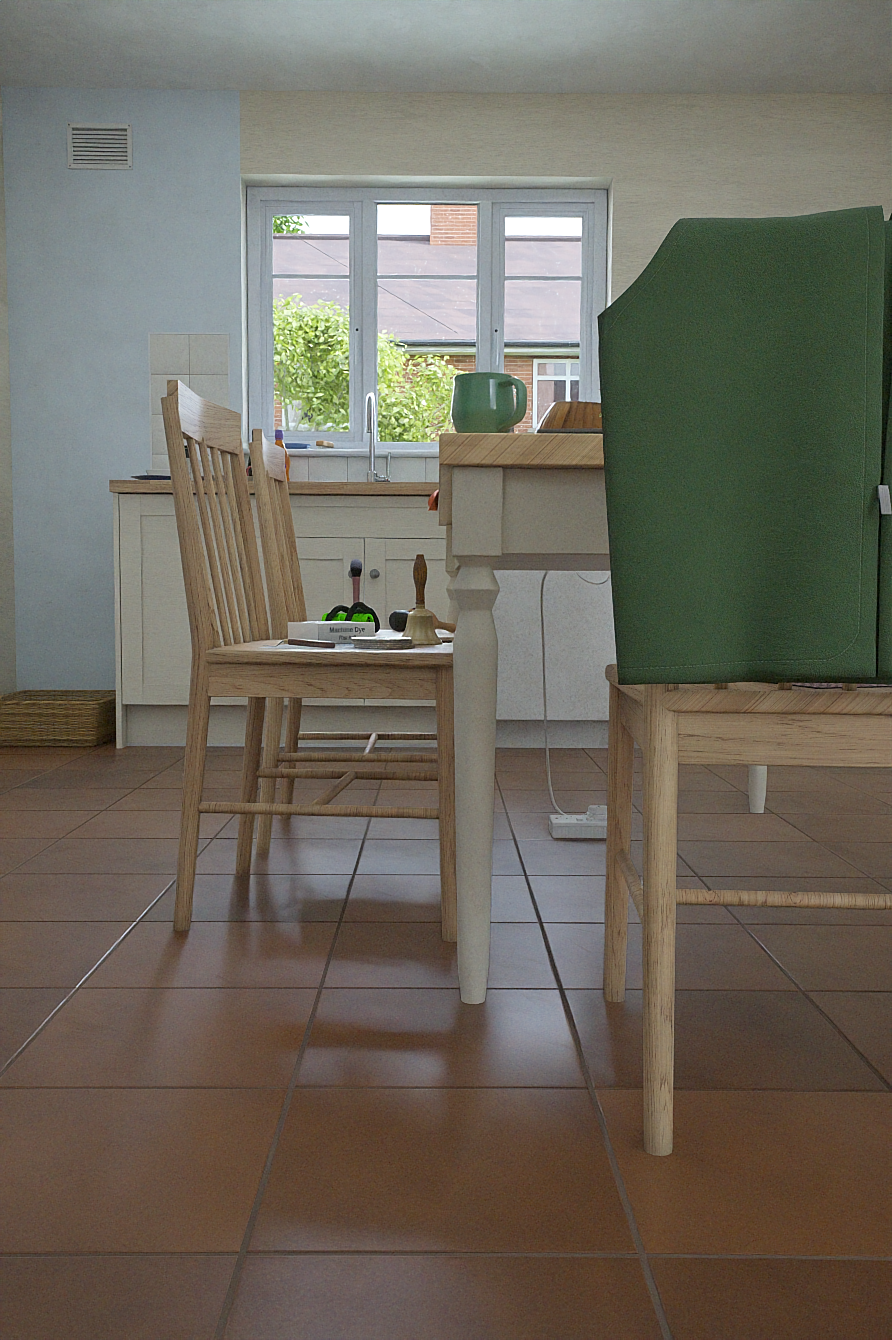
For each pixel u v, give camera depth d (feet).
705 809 10.046
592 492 5.169
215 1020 5.092
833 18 13.035
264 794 8.272
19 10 12.974
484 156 14.993
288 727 9.464
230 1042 4.848
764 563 3.708
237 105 14.937
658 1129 3.906
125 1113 4.197
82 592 15.355
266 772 7.574
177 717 13.838
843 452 3.597
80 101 14.926
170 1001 5.323
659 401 3.645
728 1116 4.200
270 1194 3.644
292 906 6.909
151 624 13.573
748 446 3.686
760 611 3.720
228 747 13.764
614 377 3.656
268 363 15.638
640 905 4.376
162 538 13.505
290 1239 3.396
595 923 6.608
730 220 3.650
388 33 13.388
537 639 13.523
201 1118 4.159
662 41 13.557
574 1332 2.985
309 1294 3.136
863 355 3.583
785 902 4.544
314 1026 5.025
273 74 14.466
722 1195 3.657
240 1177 3.748
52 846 8.480
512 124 14.967
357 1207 3.569
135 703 13.610
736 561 3.724
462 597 5.165
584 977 5.678
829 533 3.612
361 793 10.724
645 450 3.654
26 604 15.363
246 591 7.317
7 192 14.999
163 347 15.121
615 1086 4.441
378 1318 3.036
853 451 3.593
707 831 9.131
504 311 15.657
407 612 9.093
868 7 12.800
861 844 8.709
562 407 8.846
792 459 3.653
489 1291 3.153
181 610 13.563
